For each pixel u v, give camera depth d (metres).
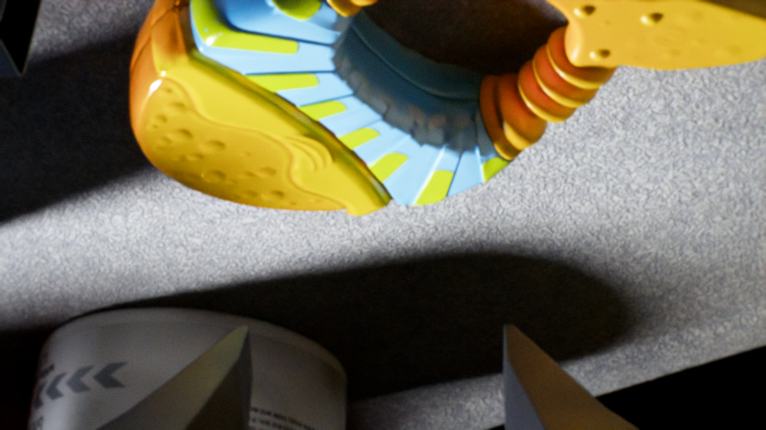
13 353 0.565
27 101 0.425
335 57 0.357
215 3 0.349
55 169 0.454
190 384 0.273
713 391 2.610
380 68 0.375
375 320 0.525
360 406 0.588
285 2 0.343
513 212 0.460
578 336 0.527
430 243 0.478
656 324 0.516
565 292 0.500
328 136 0.384
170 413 0.262
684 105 0.408
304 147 0.384
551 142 0.427
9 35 0.269
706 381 2.578
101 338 0.523
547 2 0.375
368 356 0.550
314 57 0.356
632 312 0.509
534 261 0.484
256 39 0.350
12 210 0.476
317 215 0.468
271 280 0.505
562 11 0.356
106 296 0.522
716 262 0.478
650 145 0.425
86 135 0.437
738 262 0.477
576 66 0.371
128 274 0.508
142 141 0.383
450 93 0.390
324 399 0.535
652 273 0.486
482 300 0.508
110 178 0.457
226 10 0.347
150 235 0.484
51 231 0.486
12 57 0.268
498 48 0.392
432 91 0.388
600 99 0.408
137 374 0.514
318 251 0.487
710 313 0.507
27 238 0.491
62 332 0.536
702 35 0.363
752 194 0.443
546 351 0.538
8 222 0.483
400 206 0.461
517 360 0.280
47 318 0.539
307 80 0.362
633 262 0.481
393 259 0.488
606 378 0.554
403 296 0.509
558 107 0.383
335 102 0.369
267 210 0.467
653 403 2.634
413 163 0.391
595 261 0.482
